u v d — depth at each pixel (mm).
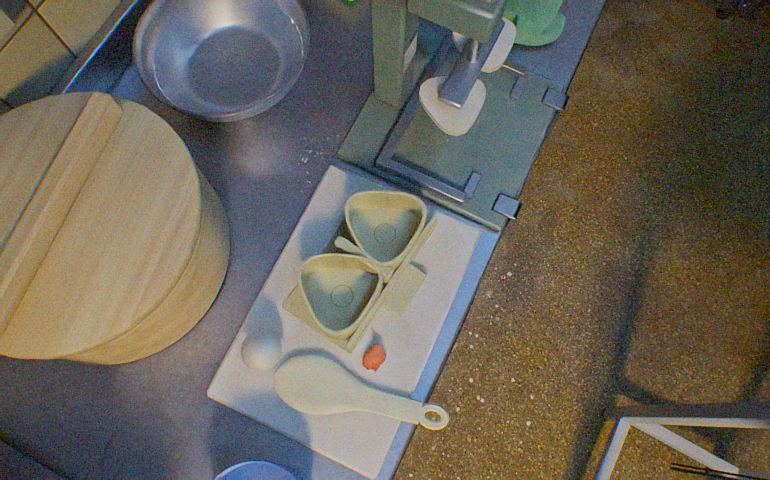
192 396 610
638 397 1389
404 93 697
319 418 591
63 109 565
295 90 736
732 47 1732
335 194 673
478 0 496
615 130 1630
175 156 550
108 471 584
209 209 583
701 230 1534
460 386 1391
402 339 619
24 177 540
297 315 623
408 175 672
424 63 738
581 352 1423
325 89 737
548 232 1525
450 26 525
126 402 607
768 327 1451
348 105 730
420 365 611
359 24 771
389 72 646
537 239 1518
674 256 1509
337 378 596
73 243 520
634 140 1620
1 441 579
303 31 701
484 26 504
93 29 688
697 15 1769
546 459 1339
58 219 515
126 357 587
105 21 701
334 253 603
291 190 690
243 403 595
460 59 585
